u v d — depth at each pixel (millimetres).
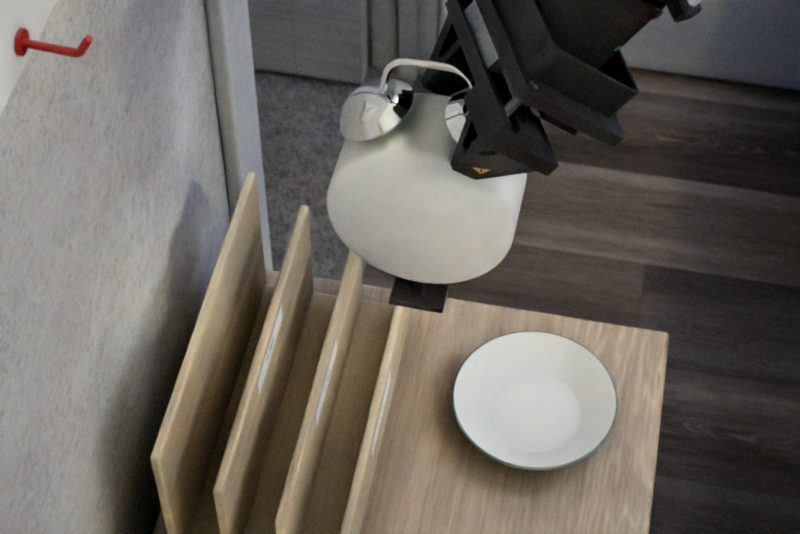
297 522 943
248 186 991
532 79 692
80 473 876
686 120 2315
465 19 728
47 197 755
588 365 1034
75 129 780
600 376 1027
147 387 991
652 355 1065
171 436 883
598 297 2105
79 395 853
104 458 919
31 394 775
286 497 907
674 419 1984
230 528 919
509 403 1030
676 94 2348
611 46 711
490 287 2114
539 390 1037
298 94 2340
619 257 2149
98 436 900
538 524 982
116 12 816
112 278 881
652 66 2363
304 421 940
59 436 829
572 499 994
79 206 805
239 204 981
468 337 1073
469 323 1080
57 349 804
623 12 696
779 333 2071
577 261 2144
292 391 1034
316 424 957
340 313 992
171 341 1033
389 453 1014
